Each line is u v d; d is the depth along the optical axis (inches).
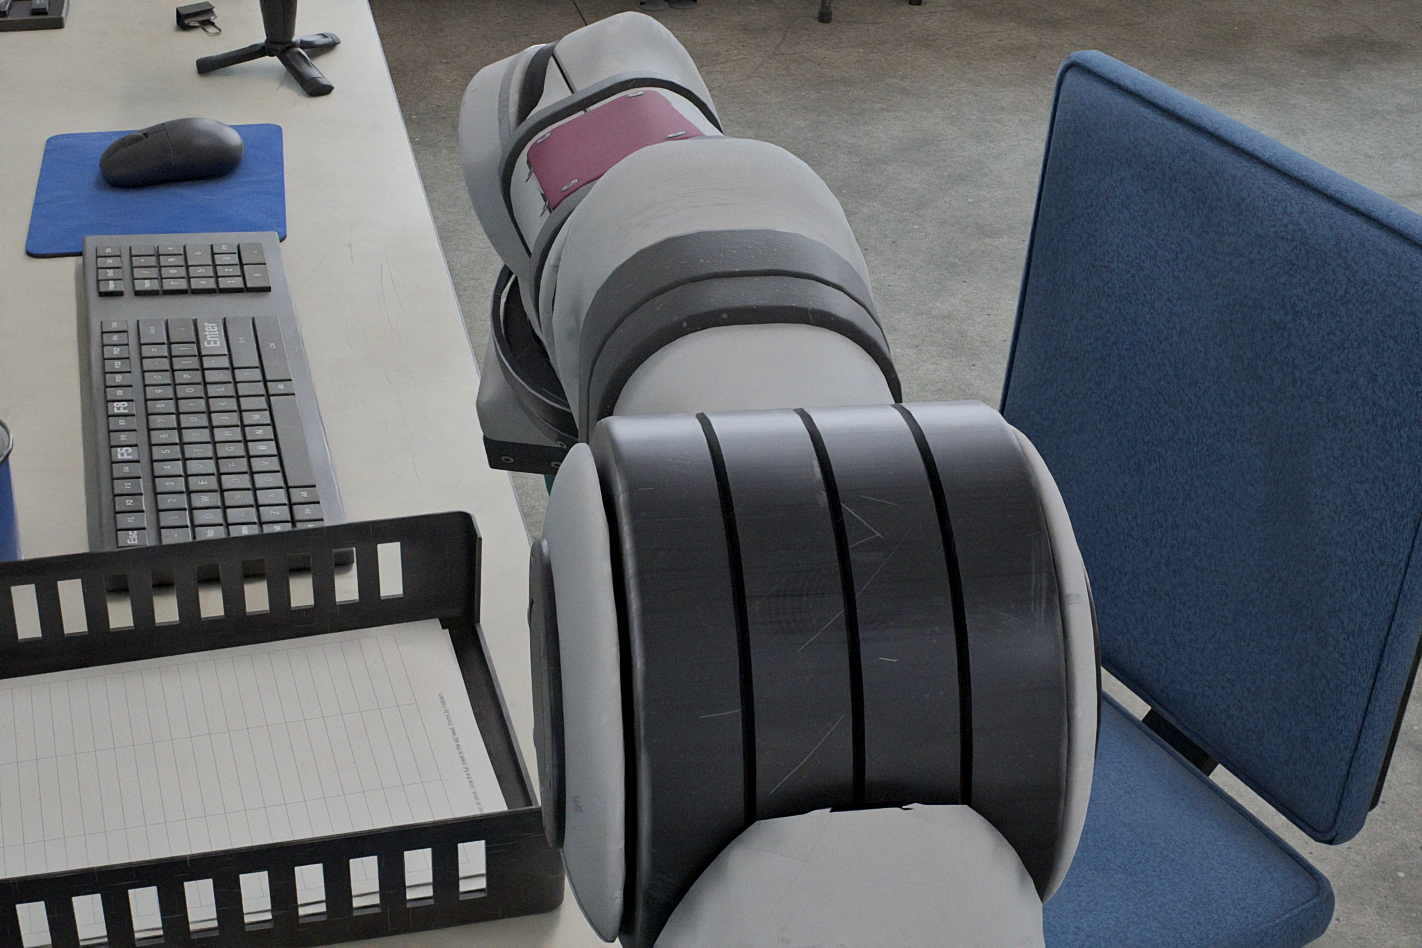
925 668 10.62
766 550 10.71
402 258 63.81
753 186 14.14
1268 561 59.58
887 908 10.39
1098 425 64.21
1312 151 152.84
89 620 45.92
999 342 126.14
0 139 70.63
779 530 10.78
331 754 43.59
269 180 67.94
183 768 43.01
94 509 51.61
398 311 60.91
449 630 47.64
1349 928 84.39
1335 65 168.21
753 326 12.90
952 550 10.84
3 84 74.81
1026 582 10.78
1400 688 57.17
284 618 47.15
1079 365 64.68
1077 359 64.75
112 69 76.24
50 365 57.61
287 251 63.98
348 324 60.14
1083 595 11.03
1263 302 58.09
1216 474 60.94
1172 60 167.56
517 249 21.58
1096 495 64.83
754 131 152.17
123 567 45.62
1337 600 57.14
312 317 60.44
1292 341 57.37
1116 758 63.03
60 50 77.76
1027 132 153.77
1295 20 176.99
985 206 142.54
